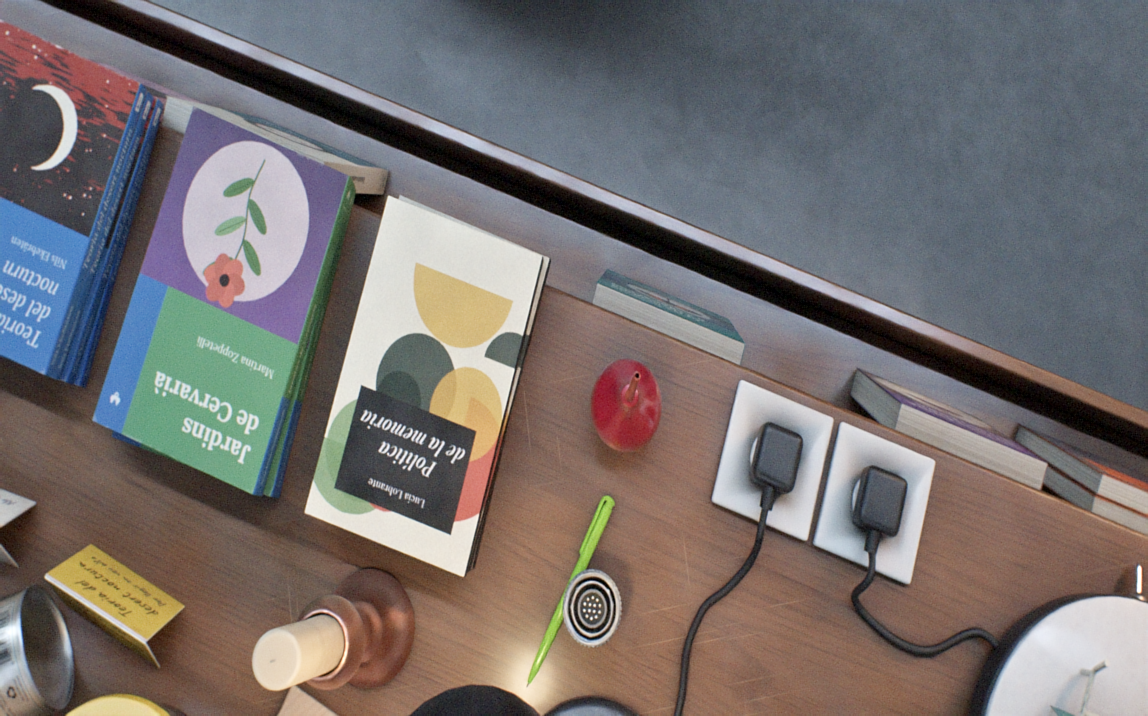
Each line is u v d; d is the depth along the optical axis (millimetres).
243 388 864
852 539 893
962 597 897
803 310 1163
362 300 872
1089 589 898
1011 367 1110
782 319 1162
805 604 895
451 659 887
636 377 762
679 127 1856
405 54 1867
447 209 1173
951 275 1829
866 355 1158
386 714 881
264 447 858
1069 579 899
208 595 891
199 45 1166
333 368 915
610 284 984
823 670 888
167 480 902
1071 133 1861
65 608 889
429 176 1177
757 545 875
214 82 1188
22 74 888
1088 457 1057
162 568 894
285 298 873
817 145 1854
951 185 1848
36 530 896
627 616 892
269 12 1874
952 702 886
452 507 854
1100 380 1810
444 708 528
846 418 913
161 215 879
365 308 871
